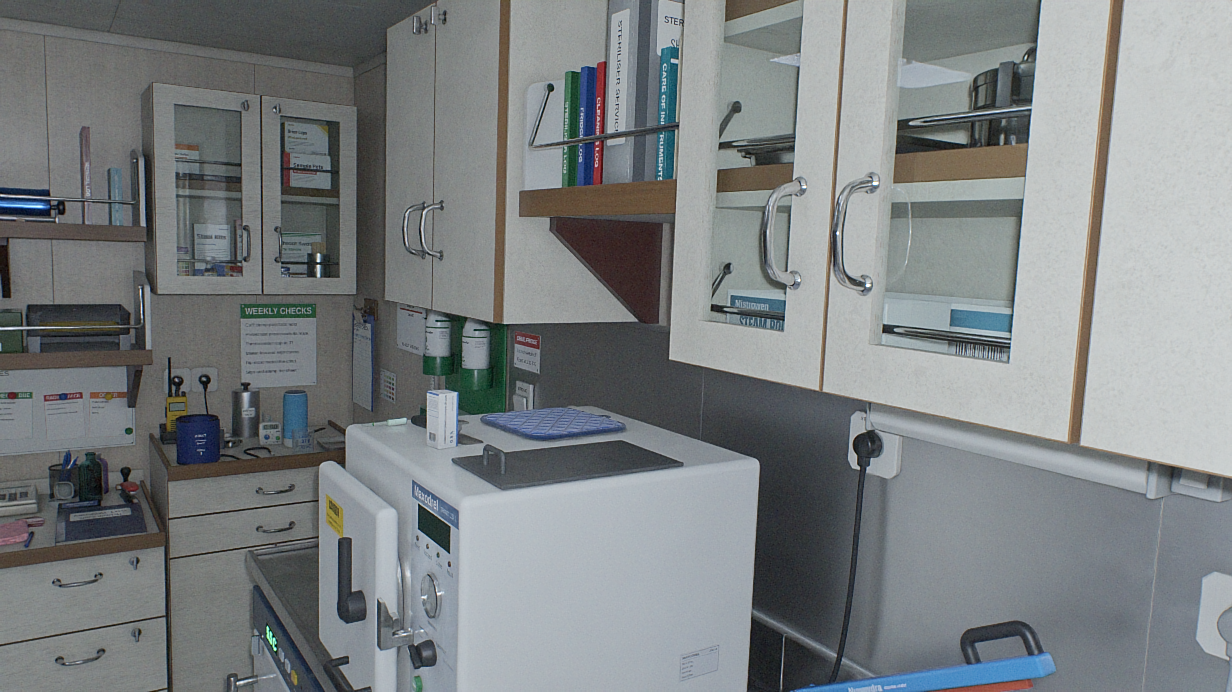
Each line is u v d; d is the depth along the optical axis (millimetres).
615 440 1291
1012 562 1060
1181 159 600
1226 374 581
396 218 1909
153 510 2603
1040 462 954
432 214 1735
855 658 1271
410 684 1151
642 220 1524
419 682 1112
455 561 1010
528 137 1490
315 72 3091
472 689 1025
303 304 3156
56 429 2781
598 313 1633
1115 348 641
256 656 1870
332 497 1284
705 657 1223
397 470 1168
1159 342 615
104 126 2764
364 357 3040
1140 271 625
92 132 2748
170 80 2849
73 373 2789
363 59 3007
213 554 2627
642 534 1137
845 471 1276
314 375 3207
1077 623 995
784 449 1380
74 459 2771
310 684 1485
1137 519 937
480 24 1523
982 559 1094
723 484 1204
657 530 1150
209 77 2910
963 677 969
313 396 3218
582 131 1415
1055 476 1011
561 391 1967
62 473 2708
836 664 1248
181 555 2579
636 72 1256
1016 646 1059
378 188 2979
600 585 1110
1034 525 1035
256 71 2986
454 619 1018
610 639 1128
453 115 1633
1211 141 584
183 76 2868
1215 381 587
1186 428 603
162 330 2920
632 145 1267
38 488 2758
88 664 2375
